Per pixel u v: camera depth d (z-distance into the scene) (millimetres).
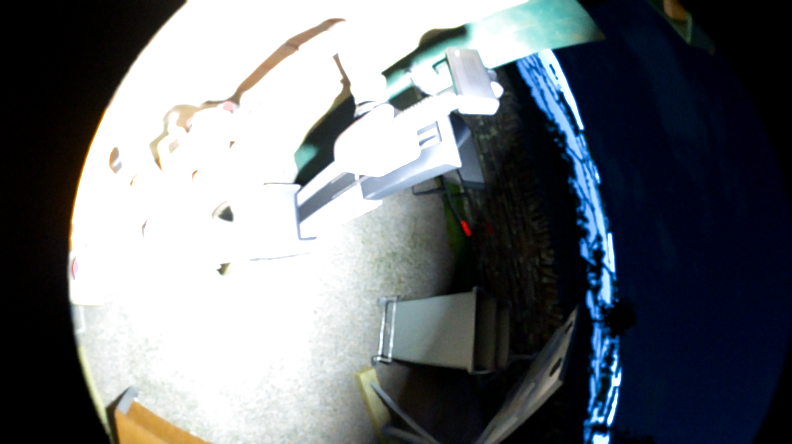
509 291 3219
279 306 1323
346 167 687
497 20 553
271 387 1163
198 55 180
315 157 1330
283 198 1179
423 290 2448
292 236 1218
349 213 1015
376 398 1691
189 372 742
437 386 2416
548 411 3136
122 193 171
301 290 1466
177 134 277
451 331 1468
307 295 1497
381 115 590
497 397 3461
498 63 662
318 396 1411
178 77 189
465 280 3112
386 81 905
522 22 516
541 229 2894
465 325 1422
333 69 567
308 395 1354
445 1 350
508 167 2982
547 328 3034
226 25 156
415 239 2450
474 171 2588
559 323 2905
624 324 38153
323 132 1219
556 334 2037
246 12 159
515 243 3096
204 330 890
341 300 1709
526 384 2158
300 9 254
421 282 2440
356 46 398
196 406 708
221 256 502
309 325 1474
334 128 1166
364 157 643
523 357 2574
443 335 1494
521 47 584
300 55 344
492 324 1583
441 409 2412
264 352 1184
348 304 1752
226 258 515
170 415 521
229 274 1022
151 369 513
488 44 633
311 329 1481
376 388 1642
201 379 797
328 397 1470
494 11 531
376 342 1904
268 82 491
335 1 274
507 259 3178
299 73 386
